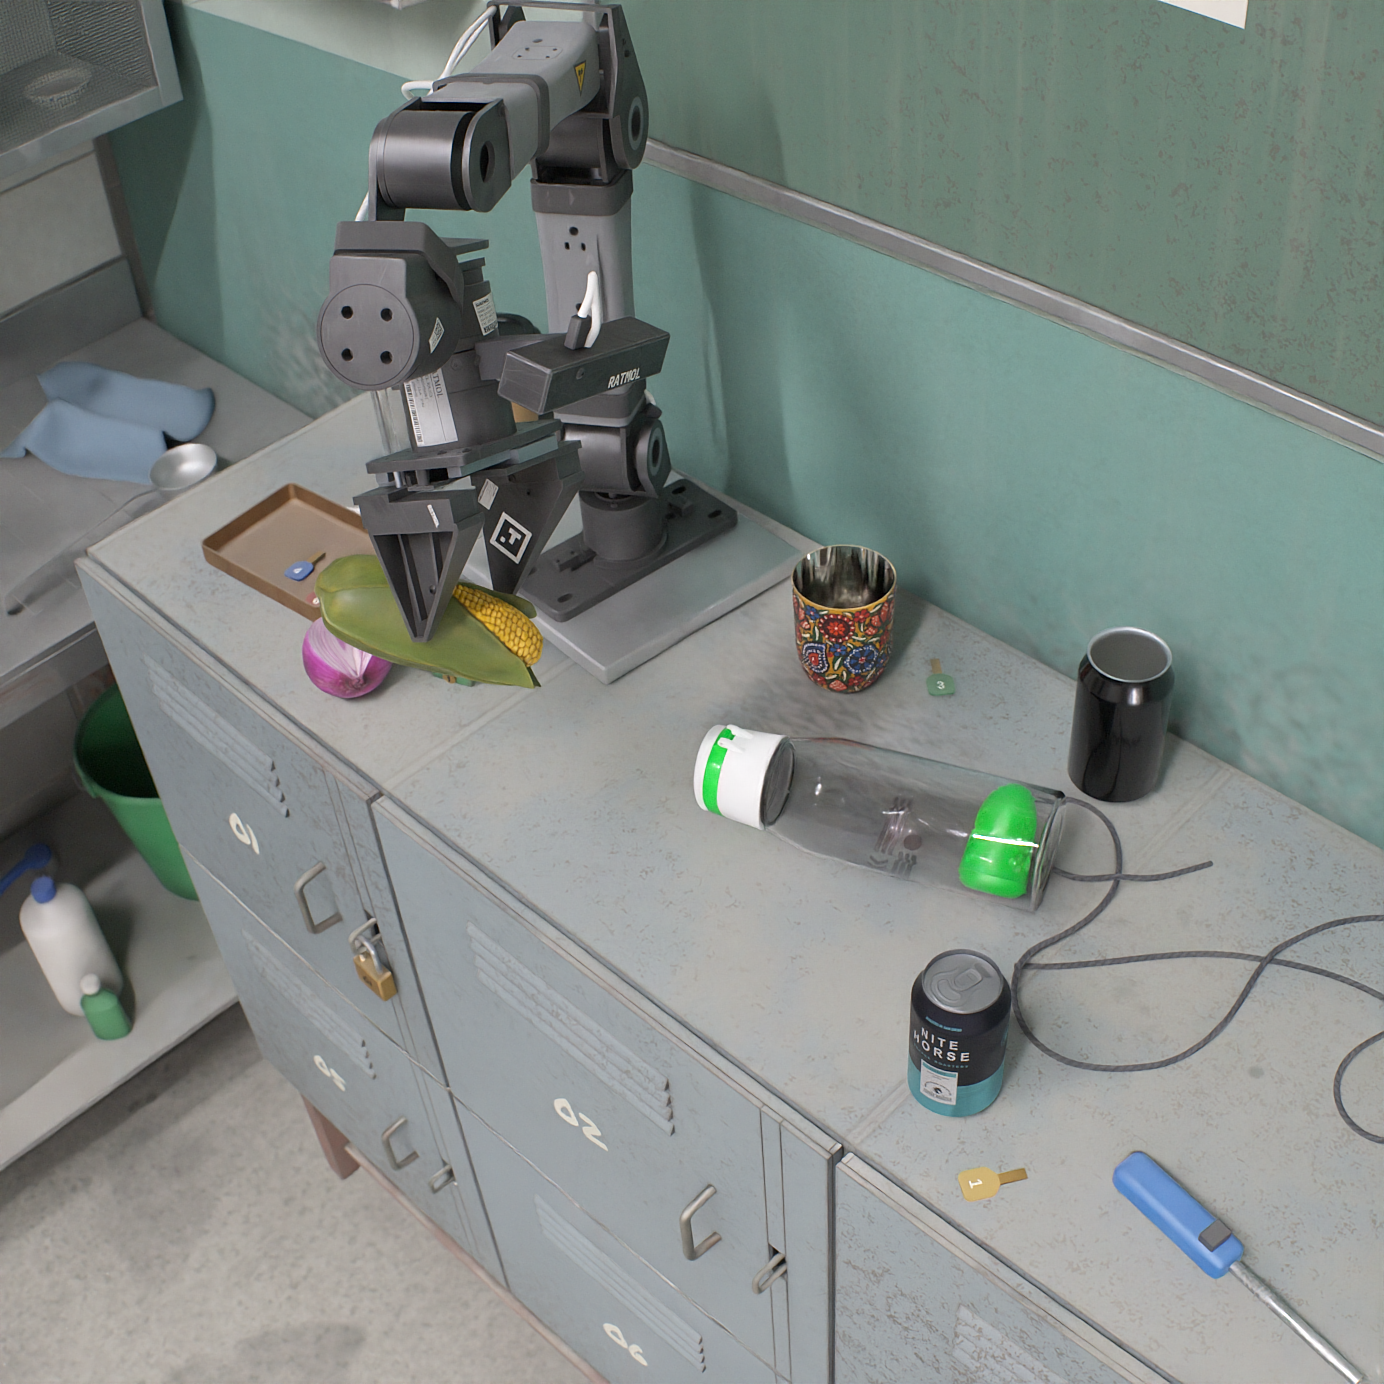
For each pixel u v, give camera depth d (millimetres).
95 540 1849
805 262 1301
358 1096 1758
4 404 2085
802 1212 1085
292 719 1335
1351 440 1009
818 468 1422
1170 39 956
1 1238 2118
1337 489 1054
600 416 1287
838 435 1382
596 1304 1543
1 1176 2191
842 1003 1098
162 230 2100
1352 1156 984
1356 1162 981
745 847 1203
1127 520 1202
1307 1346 895
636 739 1290
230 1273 2076
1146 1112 1021
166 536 1517
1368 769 1154
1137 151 1018
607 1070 1185
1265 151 952
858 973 1116
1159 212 1031
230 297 2055
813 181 1234
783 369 1387
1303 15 885
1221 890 1147
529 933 1164
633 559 1394
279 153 1787
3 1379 1963
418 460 962
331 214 1775
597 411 1285
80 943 2096
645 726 1300
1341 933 1112
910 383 1289
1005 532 1301
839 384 1348
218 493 1562
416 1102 1605
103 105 1744
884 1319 1085
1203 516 1149
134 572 1481
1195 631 1210
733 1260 1223
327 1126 2099
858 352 1313
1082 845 1186
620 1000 1114
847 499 1416
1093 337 1137
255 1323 2023
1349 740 1154
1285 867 1158
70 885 2118
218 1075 2308
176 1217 2140
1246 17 911
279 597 1424
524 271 1577
